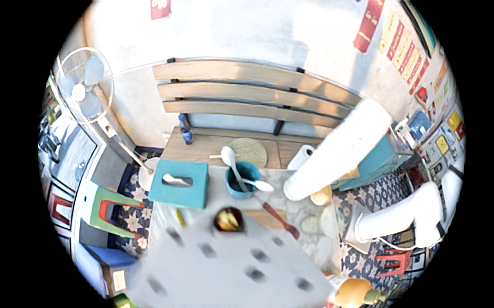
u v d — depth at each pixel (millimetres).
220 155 723
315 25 340
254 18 344
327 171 195
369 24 226
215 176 359
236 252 55
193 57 472
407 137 701
